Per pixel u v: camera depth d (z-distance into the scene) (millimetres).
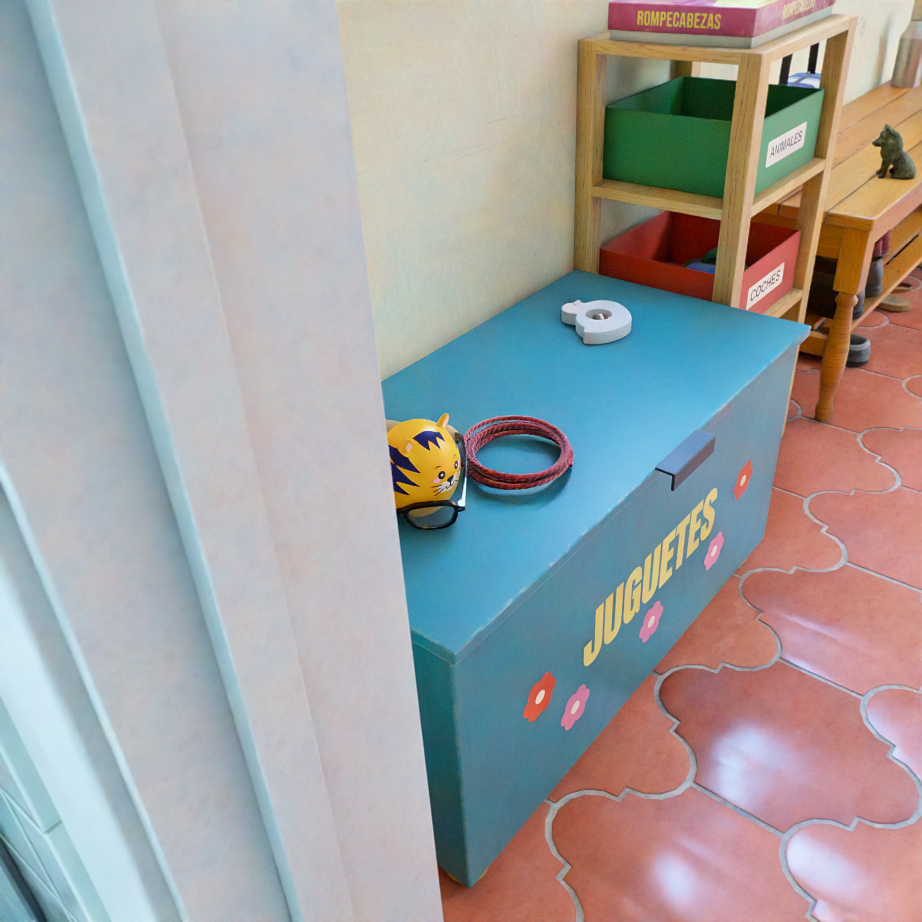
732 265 1386
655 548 1142
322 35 282
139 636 303
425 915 554
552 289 1465
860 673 1336
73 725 302
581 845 1127
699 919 1043
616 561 1055
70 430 258
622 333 1300
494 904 1070
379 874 490
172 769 337
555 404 1157
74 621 281
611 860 1109
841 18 1414
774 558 1561
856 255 1696
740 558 1459
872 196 1742
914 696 1296
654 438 1078
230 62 260
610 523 1006
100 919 477
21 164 224
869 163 1918
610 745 1251
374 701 430
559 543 922
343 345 334
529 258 1471
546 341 1309
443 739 905
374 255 1188
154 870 356
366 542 384
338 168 304
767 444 1371
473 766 934
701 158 1386
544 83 1351
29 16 214
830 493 1708
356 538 378
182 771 341
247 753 362
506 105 1299
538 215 1451
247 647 329
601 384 1194
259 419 313
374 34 1067
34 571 271
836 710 1282
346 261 321
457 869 1029
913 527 1612
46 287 239
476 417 1140
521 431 1087
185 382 269
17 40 214
